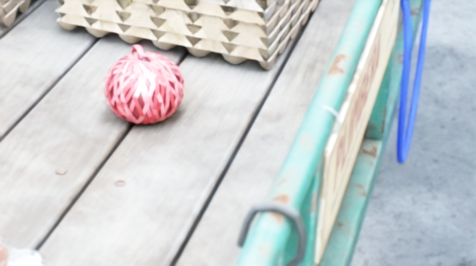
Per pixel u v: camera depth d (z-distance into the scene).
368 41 0.801
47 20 1.348
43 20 1.348
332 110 0.661
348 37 0.762
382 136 1.080
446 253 1.763
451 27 2.675
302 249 0.554
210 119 1.093
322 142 0.630
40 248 0.900
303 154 0.608
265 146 1.038
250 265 0.508
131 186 0.973
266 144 1.042
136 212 0.932
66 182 0.983
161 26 1.219
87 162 1.017
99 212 0.933
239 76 1.187
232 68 1.206
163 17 1.216
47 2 1.406
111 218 0.924
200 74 1.193
